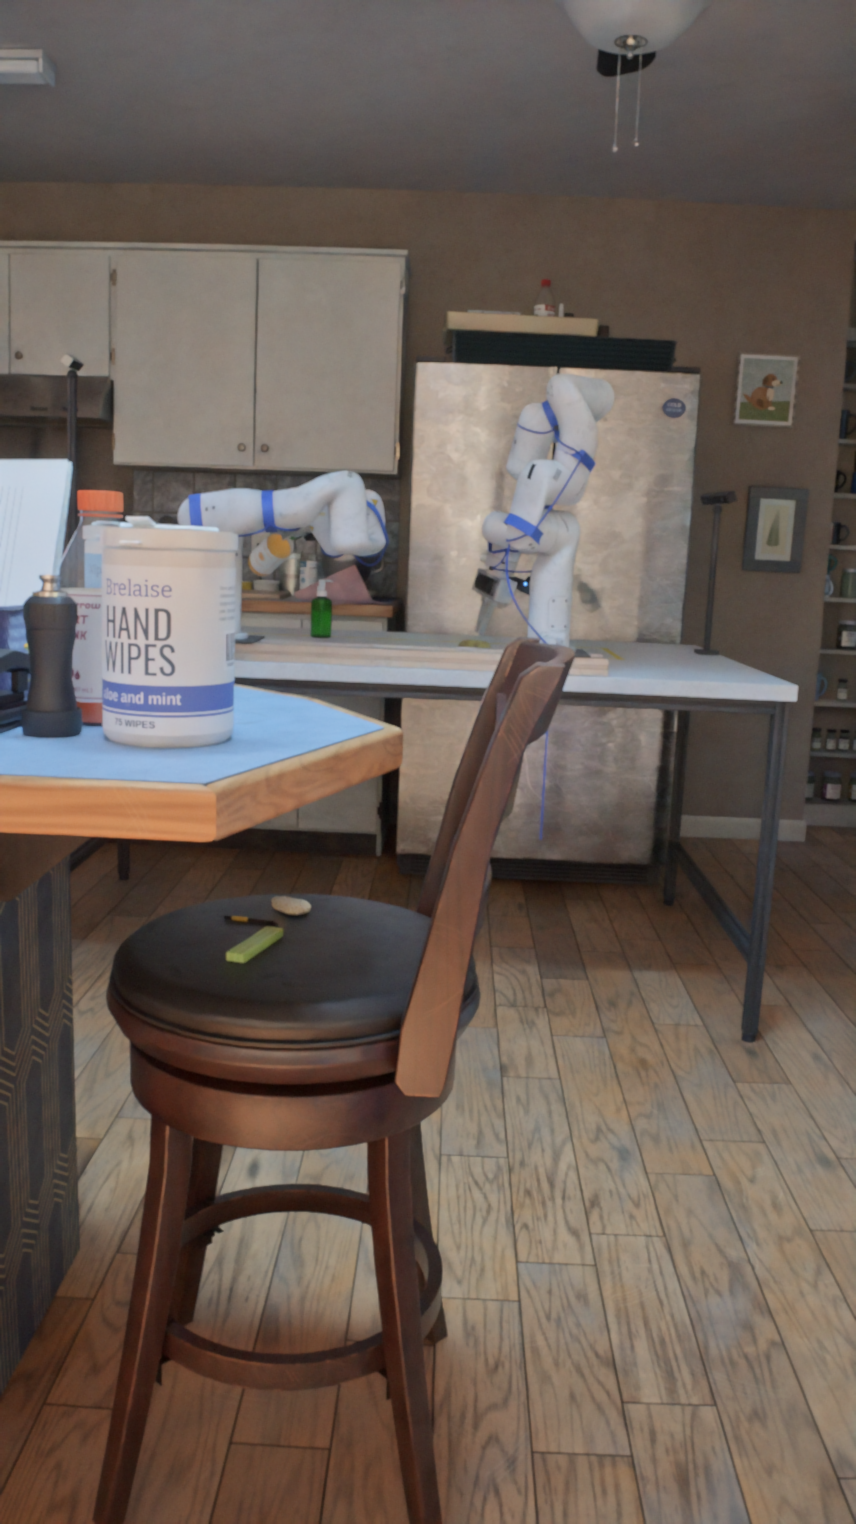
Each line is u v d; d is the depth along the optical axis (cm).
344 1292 175.5
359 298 414.4
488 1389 155.6
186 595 105.5
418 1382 128.5
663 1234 194.1
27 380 417.2
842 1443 147.0
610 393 255.4
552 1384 157.0
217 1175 157.4
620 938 346.8
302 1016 117.1
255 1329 166.0
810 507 454.8
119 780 93.0
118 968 128.6
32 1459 139.2
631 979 313.2
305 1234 190.2
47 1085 164.8
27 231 443.7
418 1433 128.1
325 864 414.6
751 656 465.8
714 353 445.4
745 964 328.1
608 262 440.5
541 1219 197.4
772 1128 232.4
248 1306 171.1
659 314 443.4
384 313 415.1
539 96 340.2
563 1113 236.0
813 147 370.1
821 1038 278.0
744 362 443.0
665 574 376.8
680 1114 237.3
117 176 431.3
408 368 449.5
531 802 391.1
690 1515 134.9
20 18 296.7
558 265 441.2
